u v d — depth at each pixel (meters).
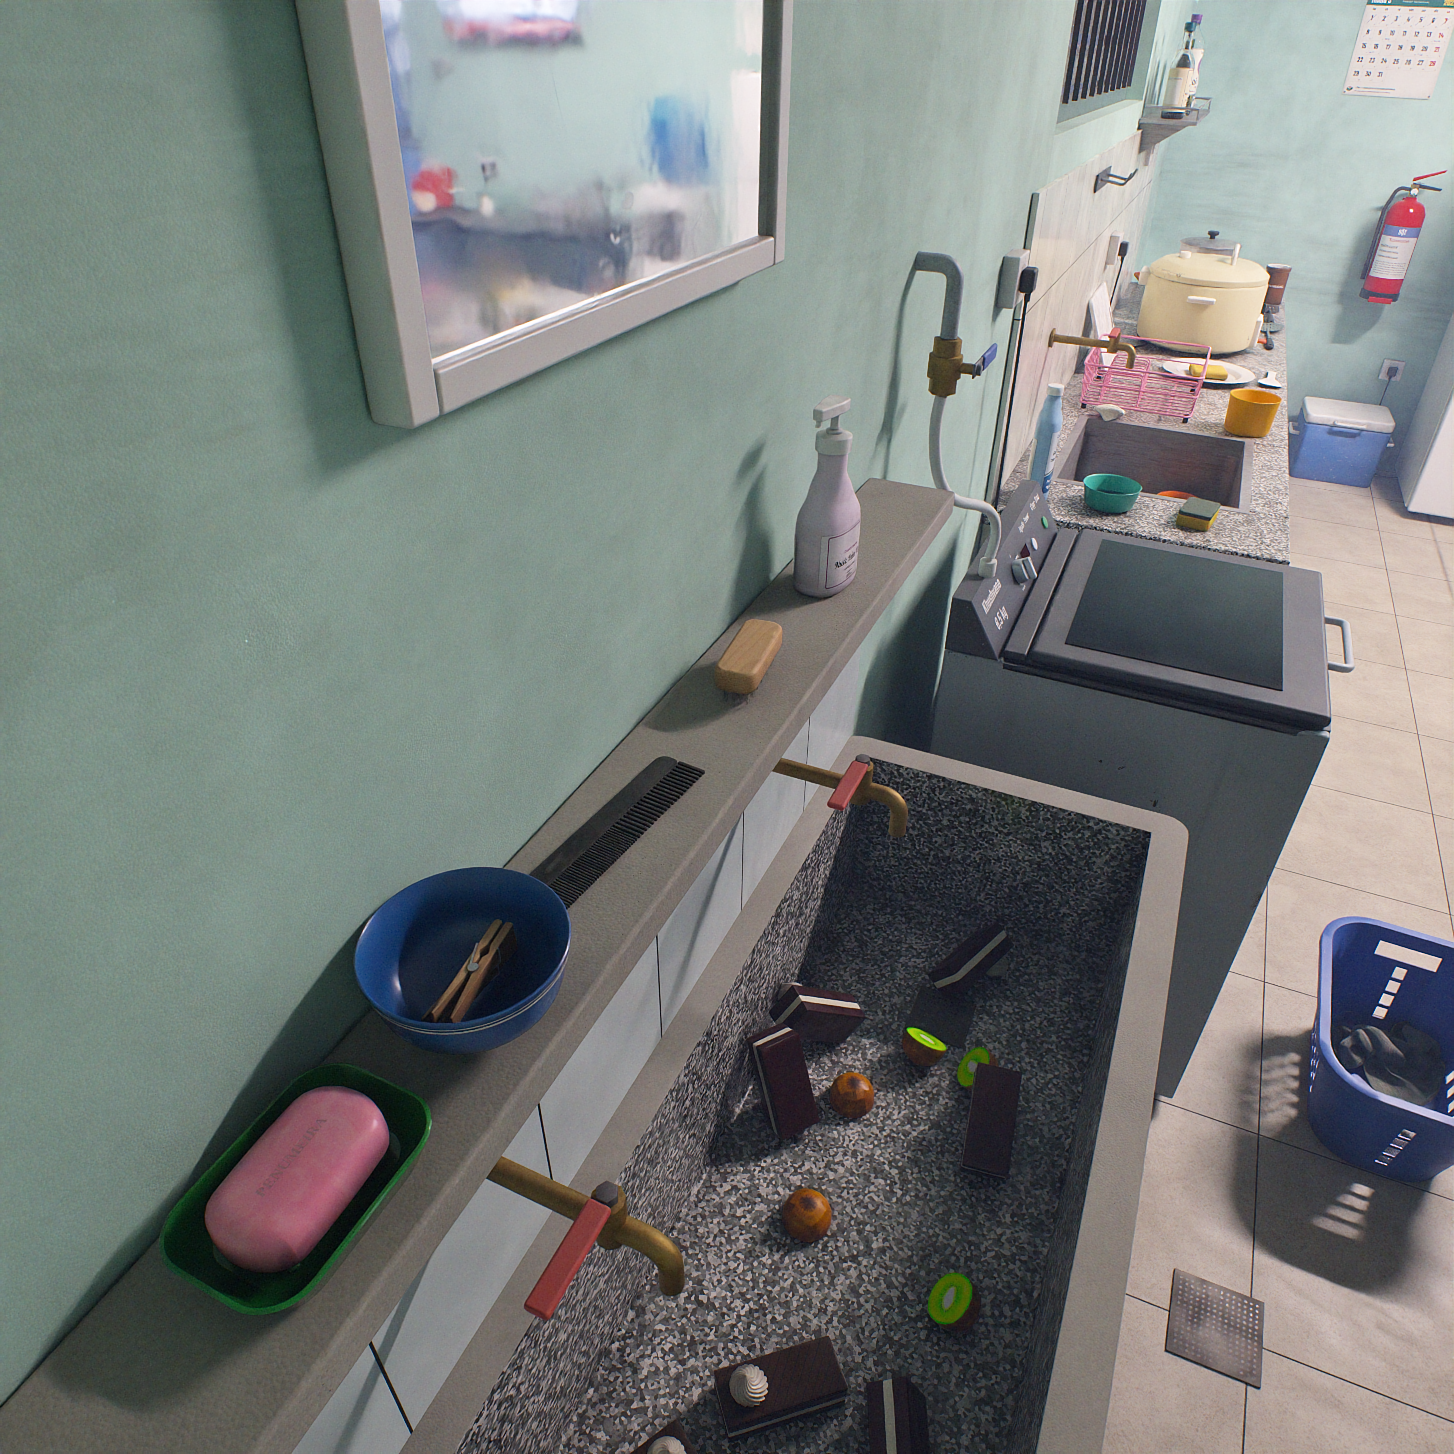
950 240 1.339
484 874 0.586
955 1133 1.219
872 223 1.035
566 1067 0.826
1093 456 2.659
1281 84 4.073
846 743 1.454
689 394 0.754
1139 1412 1.448
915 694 1.935
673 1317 1.041
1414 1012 1.957
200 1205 0.458
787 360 0.916
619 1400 0.975
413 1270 0.471
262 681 0.444
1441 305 4.234
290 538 0.438
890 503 1.183
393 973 0.563
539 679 0.660
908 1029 1.300
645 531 0.745
